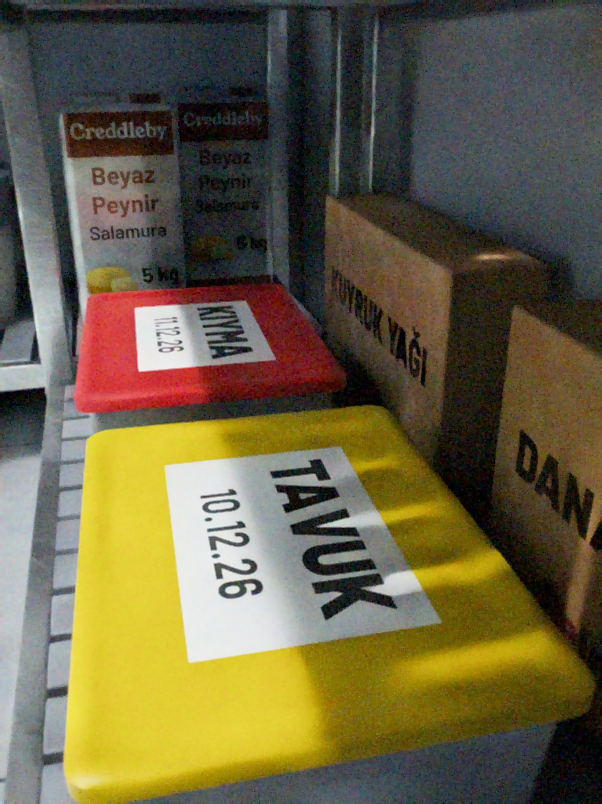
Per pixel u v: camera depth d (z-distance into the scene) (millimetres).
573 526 429
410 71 900
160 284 1061
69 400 883
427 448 621
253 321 782
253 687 329
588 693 323
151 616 371
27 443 1128
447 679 333
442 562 410
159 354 697
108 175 986
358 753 304
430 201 885
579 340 411
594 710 426
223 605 378
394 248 648
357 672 337
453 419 593
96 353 698
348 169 979
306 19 1296
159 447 532
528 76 659
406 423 663
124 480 491
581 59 585
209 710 317
